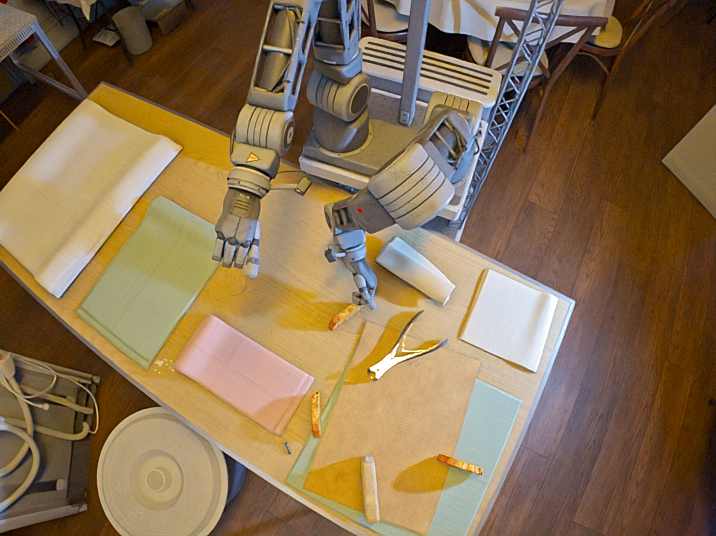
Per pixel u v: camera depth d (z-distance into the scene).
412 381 0.923
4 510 1.003
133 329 0.979
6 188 1.116
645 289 1.793
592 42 1.825
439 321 0.983
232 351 0.955
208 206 1.123
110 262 1.054
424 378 0.925
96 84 2.428
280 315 0.995
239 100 2.296
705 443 1.490
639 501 1.418
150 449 1.105
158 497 1.080
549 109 2.244
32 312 1.792
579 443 1.533
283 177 1.156
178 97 2.328
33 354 1.707
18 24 1.502
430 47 2.459
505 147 2.128
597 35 1.831
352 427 0.885
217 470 1.097
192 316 0.996
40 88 2.462
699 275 1.814
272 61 0.540
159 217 1.090
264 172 0.567
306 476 0.847
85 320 0.990
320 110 0.940
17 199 1.120
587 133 2.174
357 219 0.652
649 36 2.591
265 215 1.107
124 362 0.950
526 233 1.920
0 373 1.076
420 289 0.982
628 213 1.961
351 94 0.830
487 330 0.967
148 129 1.249
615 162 2.092
